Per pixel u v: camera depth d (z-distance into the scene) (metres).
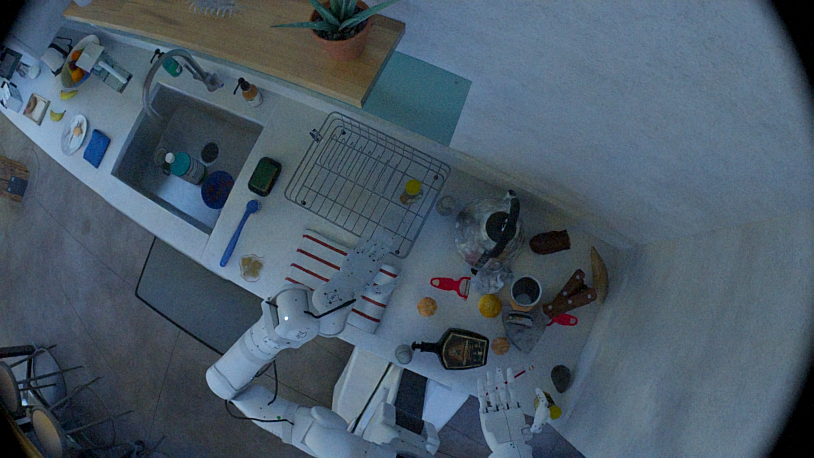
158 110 1.433
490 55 0.650
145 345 2.032
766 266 0.521
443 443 1.973
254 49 0.655
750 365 0.468
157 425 1.963
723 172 0.551
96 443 1.918
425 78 0.839
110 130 1.311
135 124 1.324
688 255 0.847
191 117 1.551
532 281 1.094
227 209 1.266
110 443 1.926
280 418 0.817
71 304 2.056
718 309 0.644
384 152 1.289
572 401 1.087
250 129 1.507
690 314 0.745
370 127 1.170
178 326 2.047
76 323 2.039
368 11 0.543
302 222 1.260
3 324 2.013
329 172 1.257
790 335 0.385
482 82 0.752
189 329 2.042
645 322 0.934
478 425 1.986
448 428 1.985
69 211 2.141
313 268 1.236
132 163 1.409
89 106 1.330
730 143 0.472
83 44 1.306
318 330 0.756
